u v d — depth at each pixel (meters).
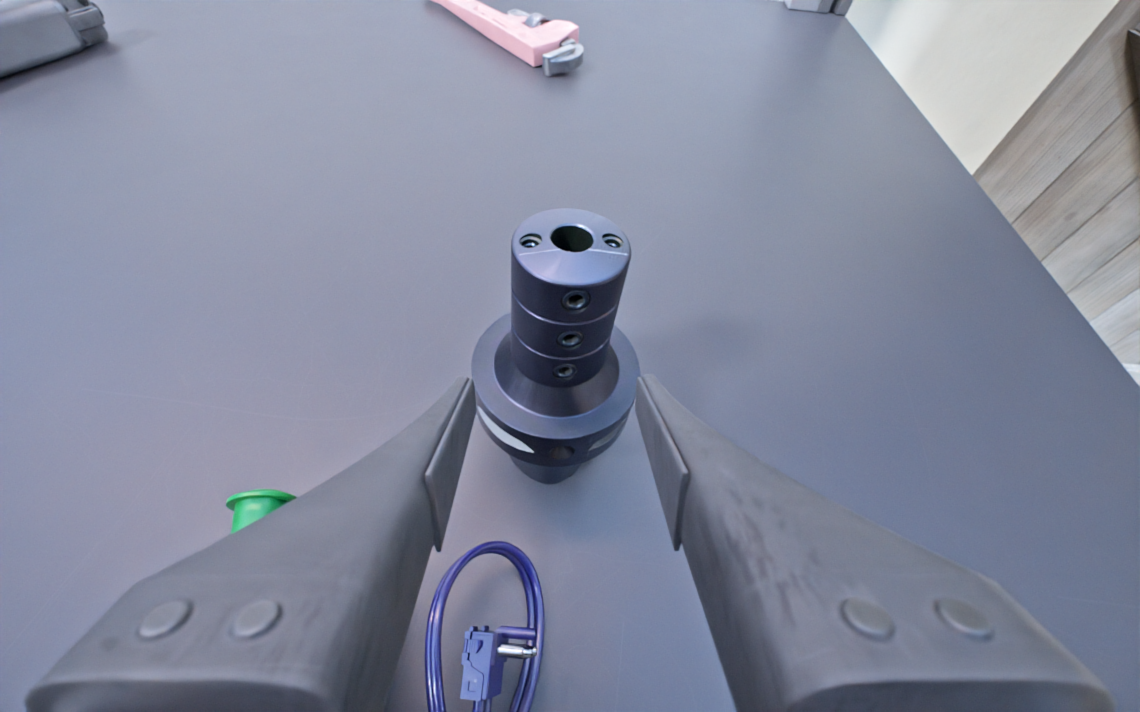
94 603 0.171
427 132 0.390
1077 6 0.696
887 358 0.267
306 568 0.056
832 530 0.060
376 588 0.057
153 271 0.275
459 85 0.446
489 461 0.215
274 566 0.056
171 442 0.211
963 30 0.736
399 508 0.068
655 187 0.360
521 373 0.161
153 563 0.181
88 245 0.285
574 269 0.123
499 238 0.312
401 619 0.064
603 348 0.151
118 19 0.493
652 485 0.212
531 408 0.161
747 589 0.055
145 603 0.052
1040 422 0.246
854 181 0.383
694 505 0.073
